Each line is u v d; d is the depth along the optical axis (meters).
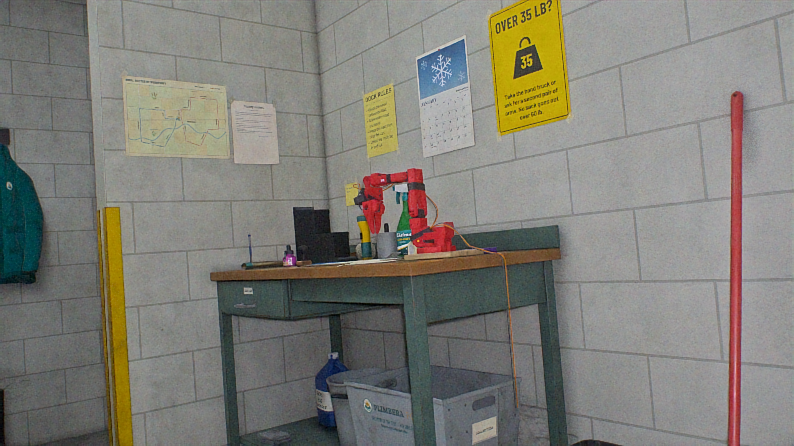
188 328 2.503
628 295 1.744
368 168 2.707
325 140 2.977
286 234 2.813
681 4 1.599
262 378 2.679
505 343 2.112
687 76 1.593
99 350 3.751
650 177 1.682
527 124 2.008
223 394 2.567
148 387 2.387
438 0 2.324
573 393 1.899
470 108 2.207
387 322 2.632
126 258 2.380
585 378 1.863
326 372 2.584
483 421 1.787
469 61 2.207
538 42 1.962
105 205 2.353
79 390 3.664
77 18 3.840
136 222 2.415
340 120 2.870
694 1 1.572
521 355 2.058
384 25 2.588
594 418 1.842
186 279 2.516
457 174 2.272
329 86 2.936
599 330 1.821
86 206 3.778
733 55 1.502
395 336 2.591
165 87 2.531
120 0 2.451
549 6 1.926
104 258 2.389
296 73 2.921
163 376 2.425
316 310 2.131
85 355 3.701
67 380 3.629
